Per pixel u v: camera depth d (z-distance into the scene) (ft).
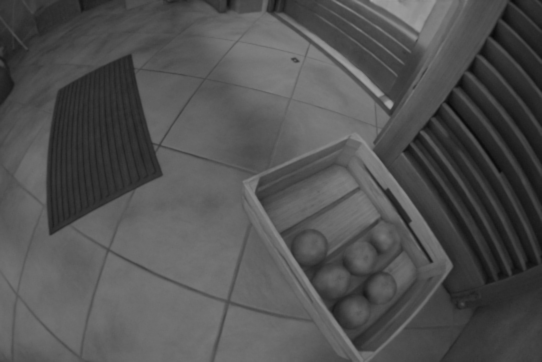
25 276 0.931
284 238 1.645
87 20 3.247
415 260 1.660
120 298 1.200
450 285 1.541
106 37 2.778
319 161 1.827
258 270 1.526
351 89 2.742
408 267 1.666
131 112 1.980
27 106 1.780
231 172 1.871
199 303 1.333
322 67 2.888
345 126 2.367
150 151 1.813
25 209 1.215
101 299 1.147
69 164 1.559
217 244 1.565
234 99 2.297
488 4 0.611
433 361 1.257
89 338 0.950
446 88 1.131
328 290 1.312
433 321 1.459
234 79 2.465
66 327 0.909
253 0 3.384
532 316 0.719
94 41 2.702
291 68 2.746
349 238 1.724
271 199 1.781
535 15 0.401
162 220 1.566
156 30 2.940
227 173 1.860
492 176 1.053
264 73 2.602
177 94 2.222
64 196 1.415
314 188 1.894
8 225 1.046
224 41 2.895
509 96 0.779
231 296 1.401
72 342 0.865
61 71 2.223
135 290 1.264
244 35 3.058
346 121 2.410
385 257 1.686
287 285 1.504
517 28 0.560
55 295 1.001
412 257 1.682
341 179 1.984
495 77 0.809
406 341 1.361
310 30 3.466
